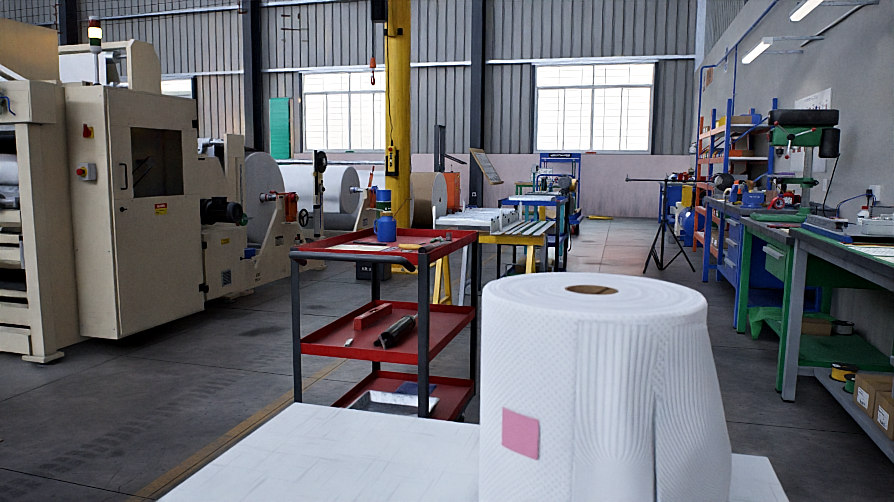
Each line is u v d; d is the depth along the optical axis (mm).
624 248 8811
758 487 644
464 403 2592
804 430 2711
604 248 8791
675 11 13778
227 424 2740
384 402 2583
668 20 13846
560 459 502
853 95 3989
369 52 15781
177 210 4113
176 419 2783
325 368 3516
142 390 3132
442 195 11572
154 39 17411
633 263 7447
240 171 5352
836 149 3815
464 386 2794
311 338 2280
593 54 14359
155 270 3938
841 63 4236
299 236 6305
